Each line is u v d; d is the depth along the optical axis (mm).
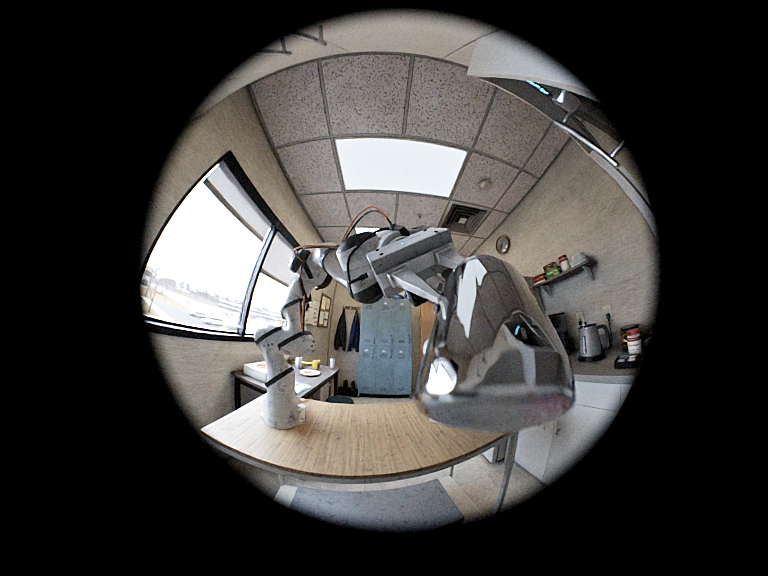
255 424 206
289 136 753
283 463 124
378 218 1821
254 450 115
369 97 605
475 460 556
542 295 1083
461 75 428
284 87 392
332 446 247
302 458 165
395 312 2546
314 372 1098
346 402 1071
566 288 819
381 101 638
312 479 120
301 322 455
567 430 229
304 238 1704
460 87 506
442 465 203
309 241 1843
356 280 235
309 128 741
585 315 607
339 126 780
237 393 485
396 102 648
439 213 1709
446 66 391
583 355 410
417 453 252
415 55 347
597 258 539
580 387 289
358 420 423
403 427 396
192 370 249
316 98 543
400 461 220
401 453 254
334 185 1315
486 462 501
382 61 381
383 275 193
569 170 651
